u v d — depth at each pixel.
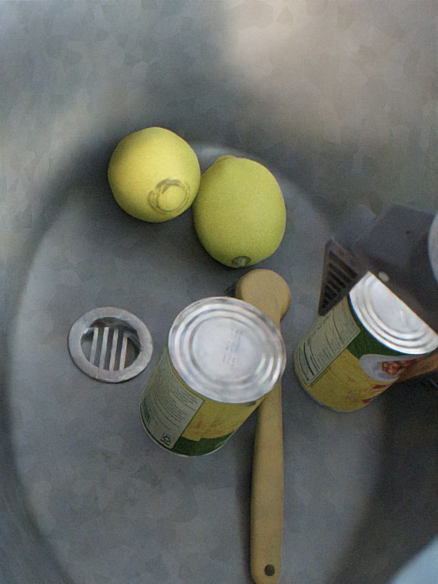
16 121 0.424
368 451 0.472
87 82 0.465
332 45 0.446
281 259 0.525
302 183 0.533
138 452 0.474
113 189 0.501
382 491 0.450
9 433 0.467
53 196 0.507
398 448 0.451
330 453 0.474
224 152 0.551
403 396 0.461
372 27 0.418
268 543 0.439
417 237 0.271
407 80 0.418
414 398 0.449
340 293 0.362
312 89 0.478
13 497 0.433
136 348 0.506
